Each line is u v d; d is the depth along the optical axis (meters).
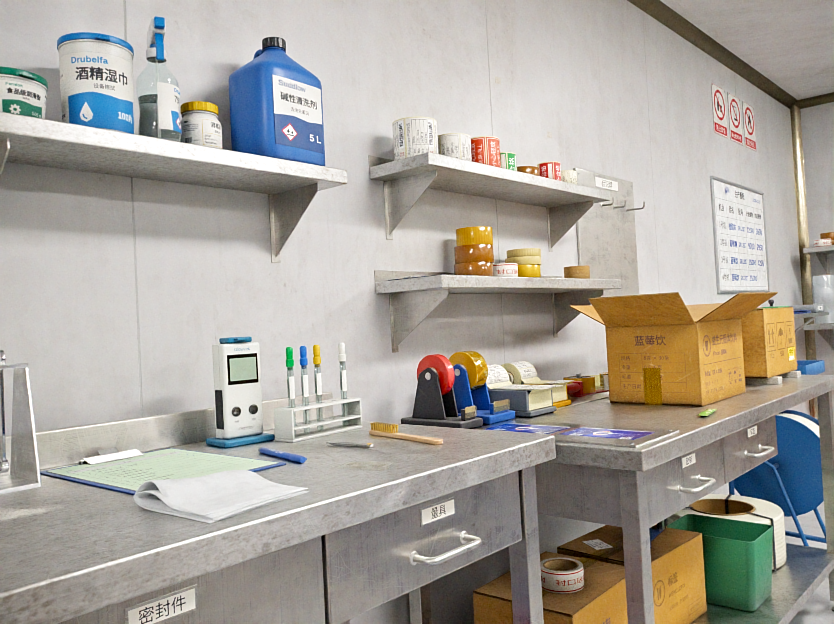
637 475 1.335
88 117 1.144
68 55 1.150
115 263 1.304
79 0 1.281
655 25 3.185
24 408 1.027
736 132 3.920
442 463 1.016
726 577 2.027
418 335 1.905
